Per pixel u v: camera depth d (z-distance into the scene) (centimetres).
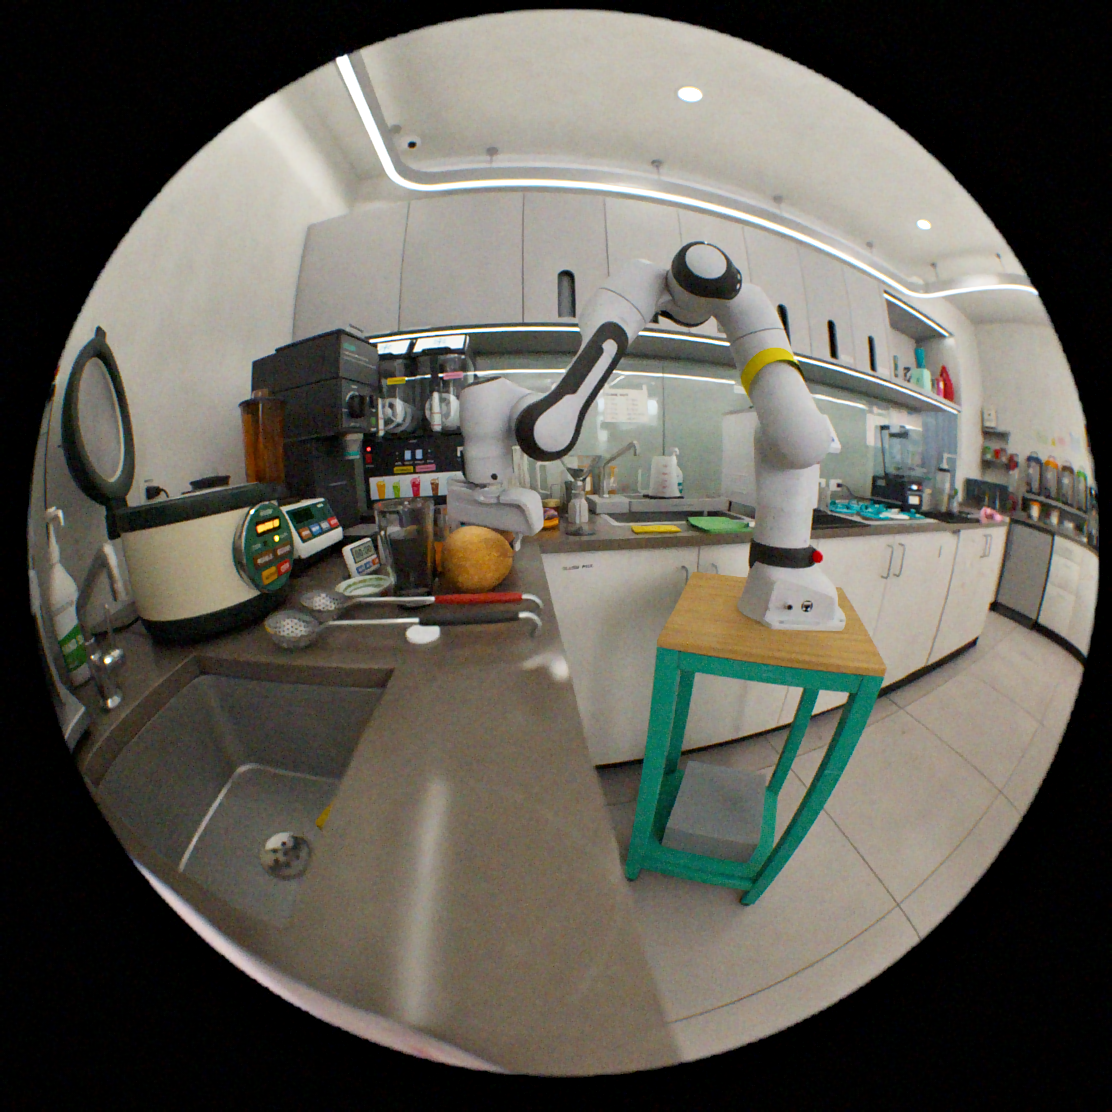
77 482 19.7
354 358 79.4
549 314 122.0
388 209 101.6
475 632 46.0
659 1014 6.4
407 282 112.0
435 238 108.5
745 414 128.5
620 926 12.2
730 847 68.1
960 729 94.9
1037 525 132.1
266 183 58.5
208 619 36.0
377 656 39.1
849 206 120.7
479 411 57.6
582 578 98.6
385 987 7.0
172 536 31.4
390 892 13.3
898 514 126.0
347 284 108.3
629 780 118.6
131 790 13.5
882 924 34.1
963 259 97.8
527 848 17.5
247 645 38.1
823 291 128.8
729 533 99.1
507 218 109.8
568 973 9.5
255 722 36.5
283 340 104.8
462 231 109.2
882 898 44.2
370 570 67.6
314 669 36.1
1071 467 83.9
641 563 99.7
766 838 73.1
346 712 37.7
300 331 109.9
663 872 71.8
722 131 94.8
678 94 73.6
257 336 88.4
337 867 14.0
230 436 83.7
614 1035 5.3
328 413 76.6
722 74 51.2
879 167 69.7
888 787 86.2
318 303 108.2
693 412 178.3
